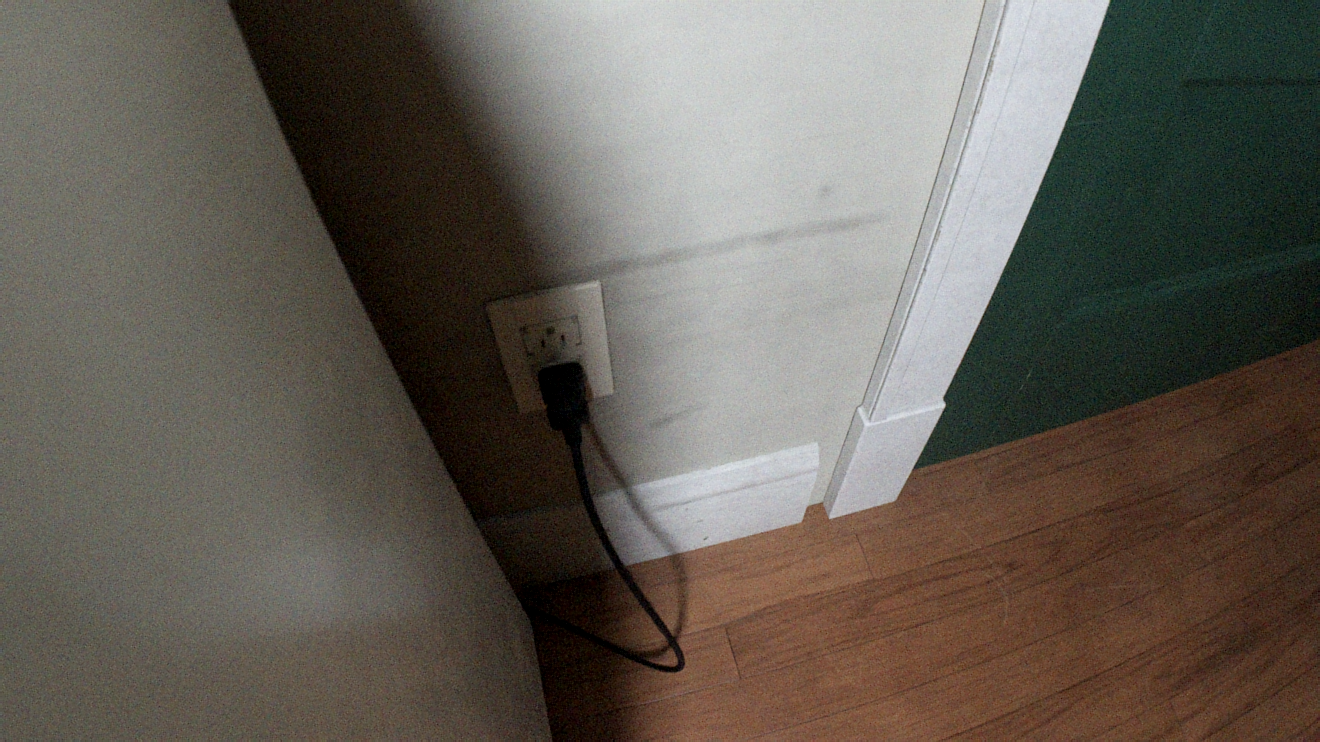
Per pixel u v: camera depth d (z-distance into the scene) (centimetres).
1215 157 49.3
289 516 19.0
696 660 69.0
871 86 36.5
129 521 11.4
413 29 28.8
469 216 37.5
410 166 34.2
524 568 70.1
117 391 11.9
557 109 33.7
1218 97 43.8
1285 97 44.9
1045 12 32.4
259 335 19.5
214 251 17.3
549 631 71.3
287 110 30.1
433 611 32.5
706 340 50.7
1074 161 44.7
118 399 11.9
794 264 46.5
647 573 74.6
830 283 48.9
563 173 36.8
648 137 36.2
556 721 66.0
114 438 11.5
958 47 35.4
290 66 28.5
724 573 74.2
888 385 57.2
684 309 47.5
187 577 13.0
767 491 68.8
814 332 52.9
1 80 9.0
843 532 76.1
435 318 42.9
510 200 37.4
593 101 33.8
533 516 63.9
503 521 63.6
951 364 58.0
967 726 63.2
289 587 17.8
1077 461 79.2
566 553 69.4
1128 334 66.7
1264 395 82.6
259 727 14.1
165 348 14.0
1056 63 35.2
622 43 31.7
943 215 42.9
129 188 13.3
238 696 13.6
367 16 27.7
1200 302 65.6
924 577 72.5
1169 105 42.0
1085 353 67.3
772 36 33.0
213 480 15.1
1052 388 71.6
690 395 55.7
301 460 20.8
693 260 44.1
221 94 18.9
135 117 13.8
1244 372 85.1
